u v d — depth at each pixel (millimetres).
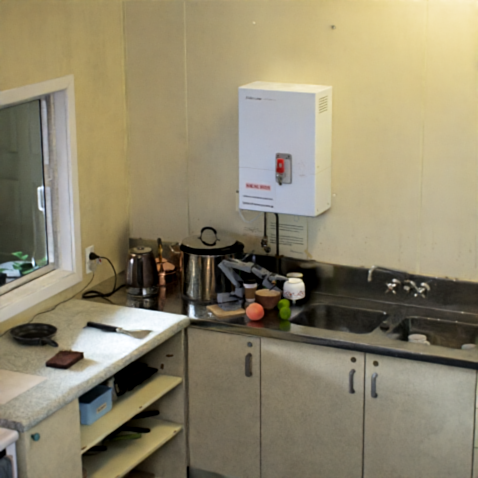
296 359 5714
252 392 5858
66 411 5029
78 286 6233
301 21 5918
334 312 6071
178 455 6076
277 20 5968
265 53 6036
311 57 5942
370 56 5817
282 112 5854
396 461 5626
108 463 5619
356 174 5992
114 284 6379
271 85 5958
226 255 6034
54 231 6132
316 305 6084
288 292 6029
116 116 6376
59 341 5571
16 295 5811
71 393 5030
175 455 6083
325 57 5912
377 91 5845
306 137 5833
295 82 6008
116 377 5793
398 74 5781
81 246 6217
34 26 5660
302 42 5942
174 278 6379
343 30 5841
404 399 5533
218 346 5875
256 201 6026
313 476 5831
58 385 5087
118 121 6398
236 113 6182
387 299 6072
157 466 6146
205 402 5984
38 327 5681
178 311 5975
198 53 6188
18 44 5568
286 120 5855
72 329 5718
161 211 6505
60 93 5934
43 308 5977
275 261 6280
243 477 5998
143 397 5727
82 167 6145
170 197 6461
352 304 6055
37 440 4813
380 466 5667
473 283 5865
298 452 5833
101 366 5282
